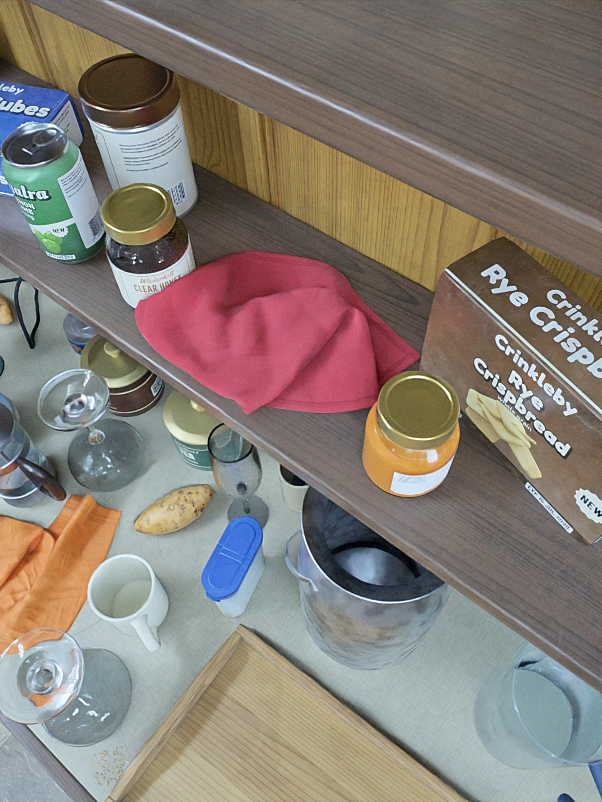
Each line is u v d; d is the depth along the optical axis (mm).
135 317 556
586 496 429
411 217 549
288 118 243
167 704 788
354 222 601
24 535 873
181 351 547
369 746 751
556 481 450
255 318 556
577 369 398
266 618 838
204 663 811
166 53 262
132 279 544
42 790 1524
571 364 400
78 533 885
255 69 237
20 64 794
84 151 709
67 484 943
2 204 669
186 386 548
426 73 231
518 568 461
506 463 497
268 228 640
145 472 950
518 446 469
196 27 250
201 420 884
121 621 749
